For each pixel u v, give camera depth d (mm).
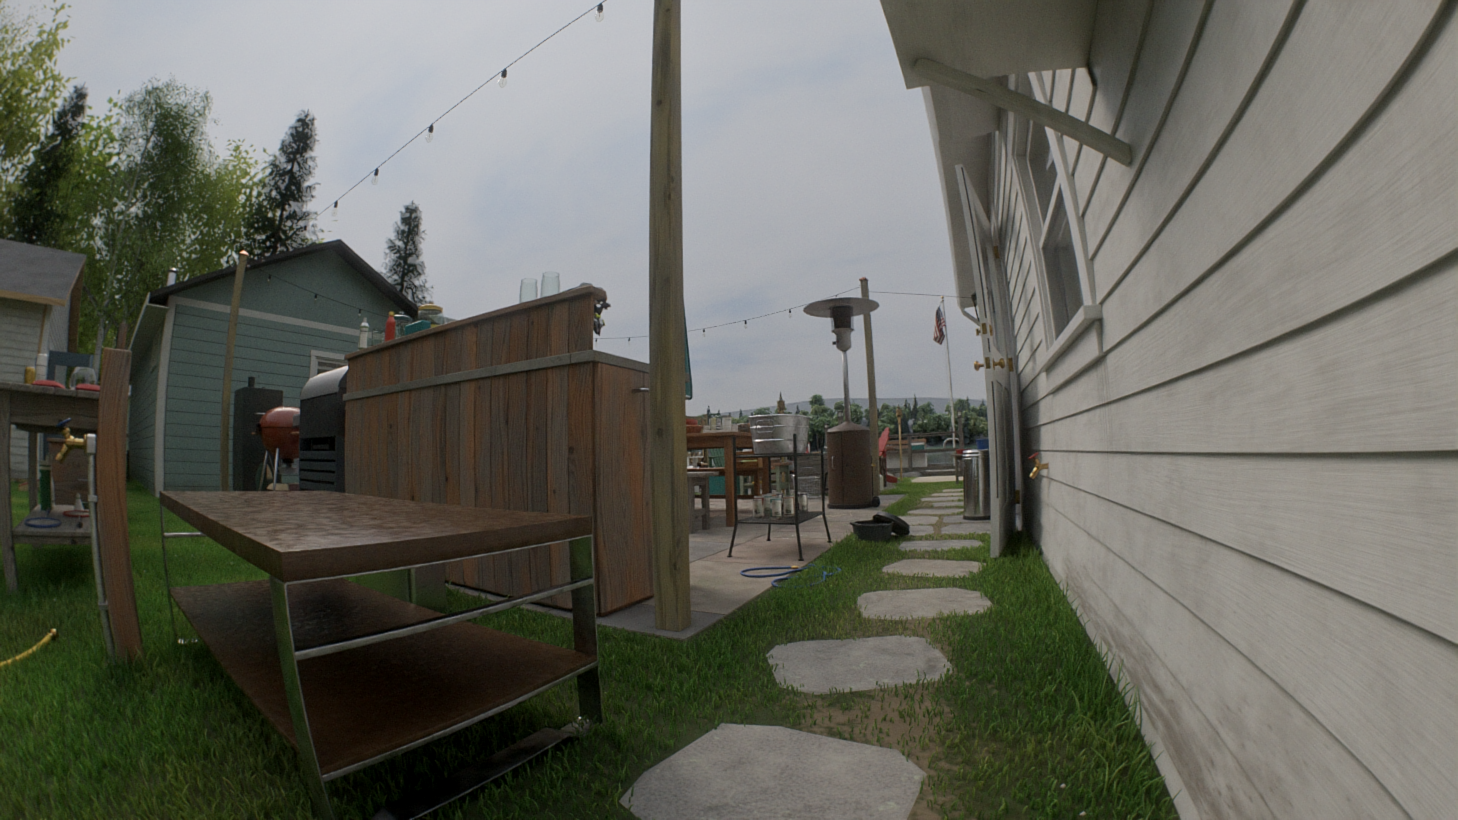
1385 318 166
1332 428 246
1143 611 757
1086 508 1309
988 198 3496
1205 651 476
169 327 4486
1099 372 1128
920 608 1705
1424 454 125
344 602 1199
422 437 2279
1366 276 180
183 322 4676
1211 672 443
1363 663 157
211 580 1593
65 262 4698
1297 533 297
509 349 2038
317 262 6509
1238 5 238
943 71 827
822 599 1933
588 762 799
